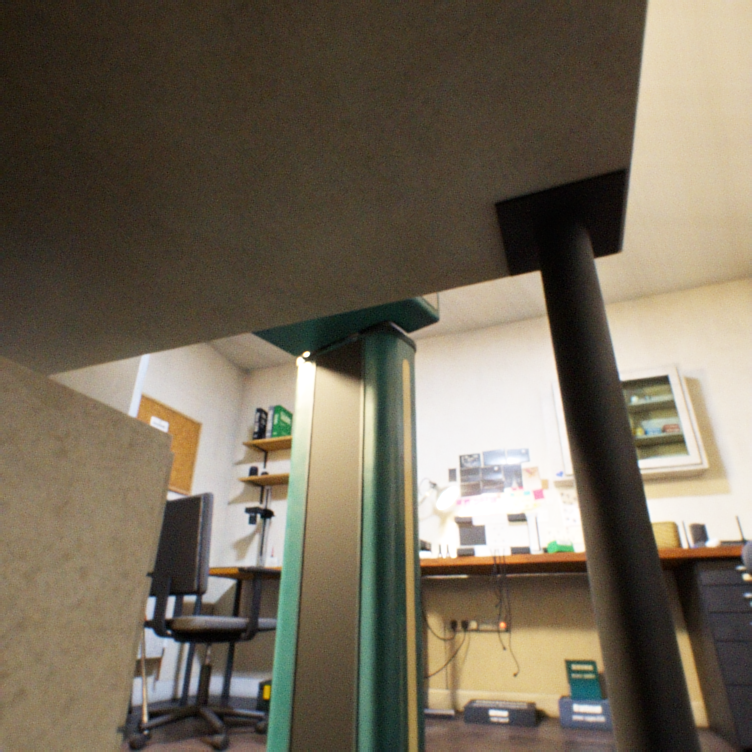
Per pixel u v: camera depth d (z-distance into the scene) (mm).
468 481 3260
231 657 3273
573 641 2704
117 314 518
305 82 294
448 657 2893
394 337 824
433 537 3200
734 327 3049
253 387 4252
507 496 3133
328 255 432
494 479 3207
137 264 445
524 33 269
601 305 351
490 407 3413
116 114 314
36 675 299
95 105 308
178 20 264
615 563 278
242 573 3048
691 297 3216
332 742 618
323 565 723
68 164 348
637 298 3335
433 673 2888
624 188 363
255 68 287
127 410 2146
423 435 3509
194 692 3260
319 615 697
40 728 297
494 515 2498
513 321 3598
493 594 2940
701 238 2814
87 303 500
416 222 395
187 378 3653
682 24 1814
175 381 3531
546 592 2845
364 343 830
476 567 2565
